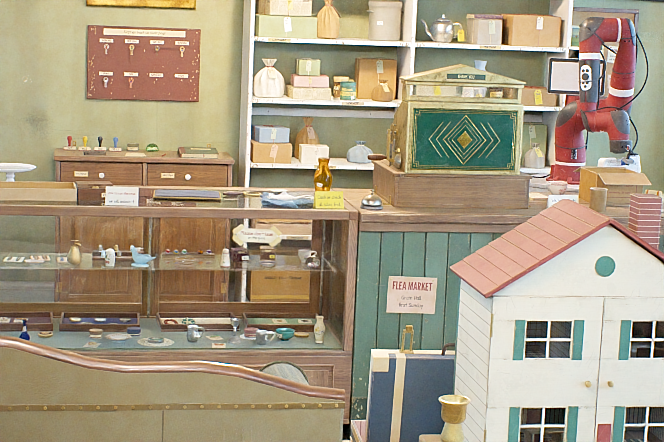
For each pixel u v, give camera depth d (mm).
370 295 5693
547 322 3777
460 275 3673
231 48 7859
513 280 3467
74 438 3468
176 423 3503
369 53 7989
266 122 7953
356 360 5725
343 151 8050
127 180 7532
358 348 5719
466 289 3712
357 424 4330
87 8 7700
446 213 5671
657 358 3573
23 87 7709
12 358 3414
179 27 7795
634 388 3574
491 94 7823
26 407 3434
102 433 3477
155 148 7875
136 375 3470
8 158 7753
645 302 3544
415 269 5709
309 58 7748
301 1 7602
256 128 7710
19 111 7725
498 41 7779
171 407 3494
